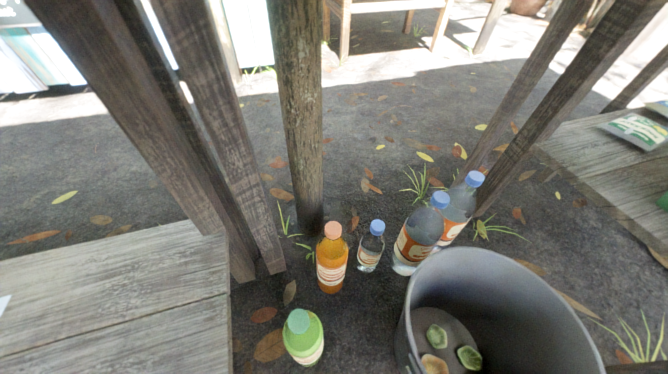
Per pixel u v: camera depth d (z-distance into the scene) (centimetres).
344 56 162.1
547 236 80.2
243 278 66.9
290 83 39.9
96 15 21.2
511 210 86.9
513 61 172.0
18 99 129.4
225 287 41.8
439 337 59.8
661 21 163.2
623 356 58.7
